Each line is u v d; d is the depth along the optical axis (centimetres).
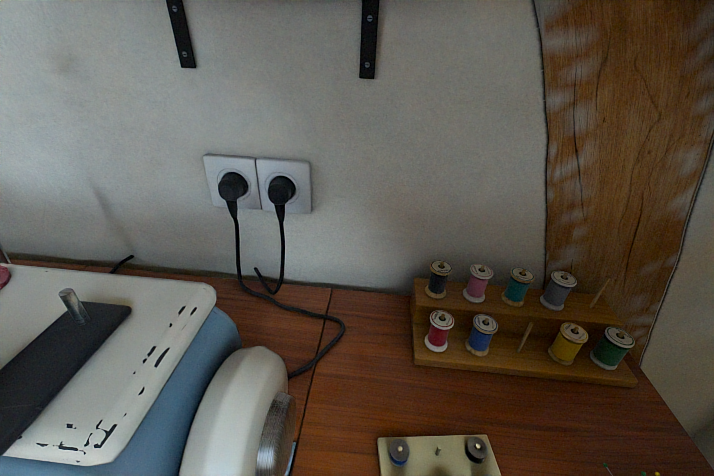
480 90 39.1
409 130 42.3
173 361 13.8
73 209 54.3
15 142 48.5
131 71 41.5
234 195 45.7
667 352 59.6
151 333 14.1
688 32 33.6
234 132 44.6
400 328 48.5
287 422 16.6
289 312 50.2
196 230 54.4
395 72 38.8
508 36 35.9
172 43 39.4
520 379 42.3
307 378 41.1
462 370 43.0
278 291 53.9
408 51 37.5
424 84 39.3
